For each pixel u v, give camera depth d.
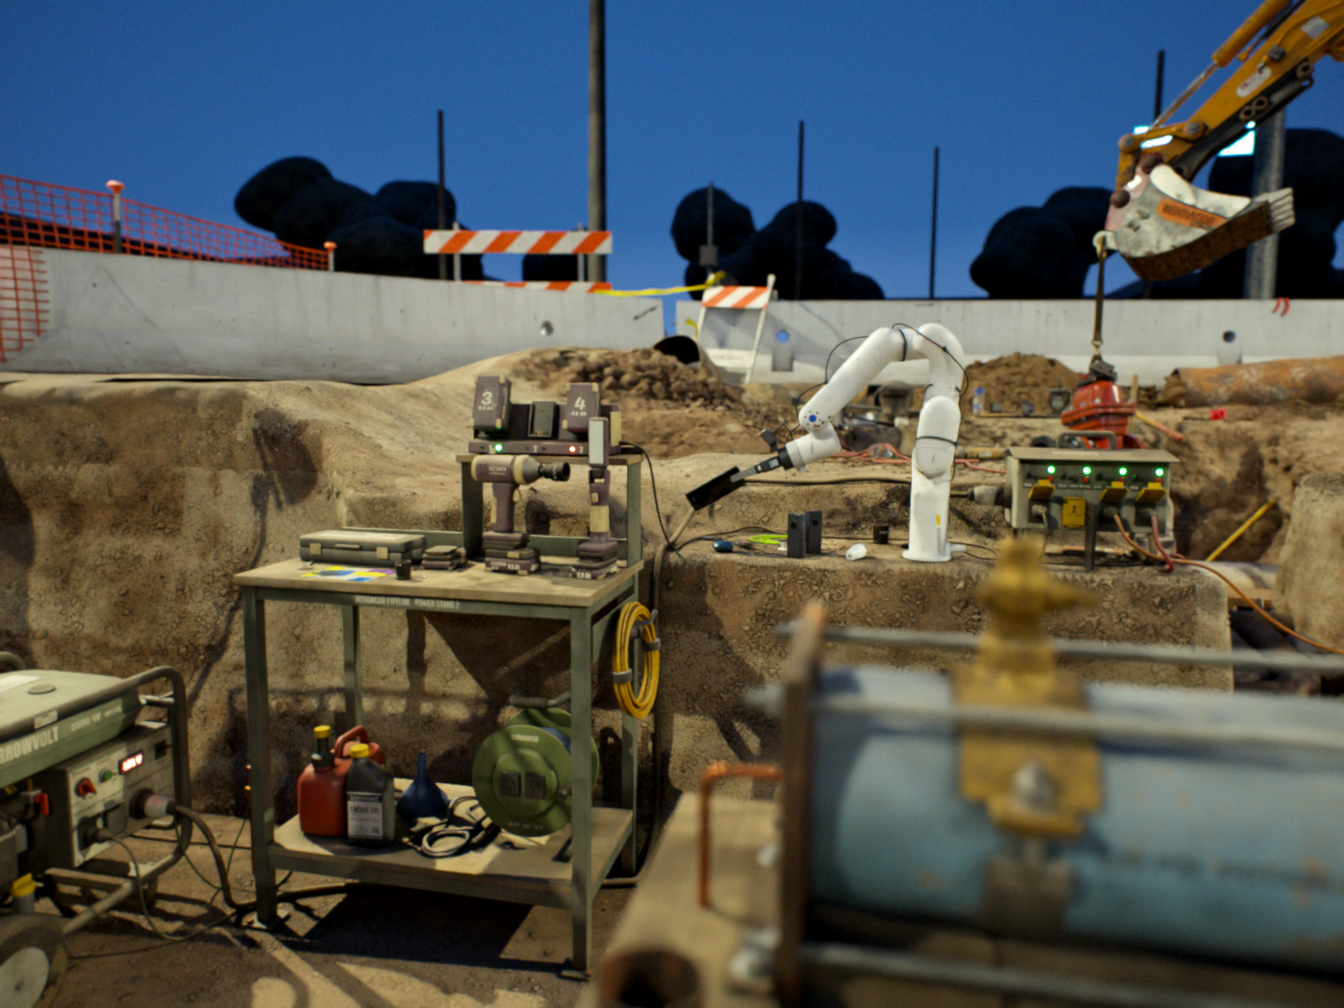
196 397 3.154
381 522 2.564
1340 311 7.630
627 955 0.536
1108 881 0.575
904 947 0.677
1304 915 0.552
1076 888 0.581
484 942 2.102
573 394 2.152
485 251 8.614
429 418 3.856
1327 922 0.550
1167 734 0.548
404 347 6.609
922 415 2.224
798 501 2.762
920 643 0.758
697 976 0.524
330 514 2.965
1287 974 0.648
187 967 2.002
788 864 0.590
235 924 2.166
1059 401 6.323
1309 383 6.521
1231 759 0.578
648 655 2.211
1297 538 3.493
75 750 1.990
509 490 2.107
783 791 0.585
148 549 3.127
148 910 2.222
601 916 2.211
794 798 0.584
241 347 5.972
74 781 1.968
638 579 2.389
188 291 5.841
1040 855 0.567
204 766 2.833
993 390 7.081
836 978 0.640
